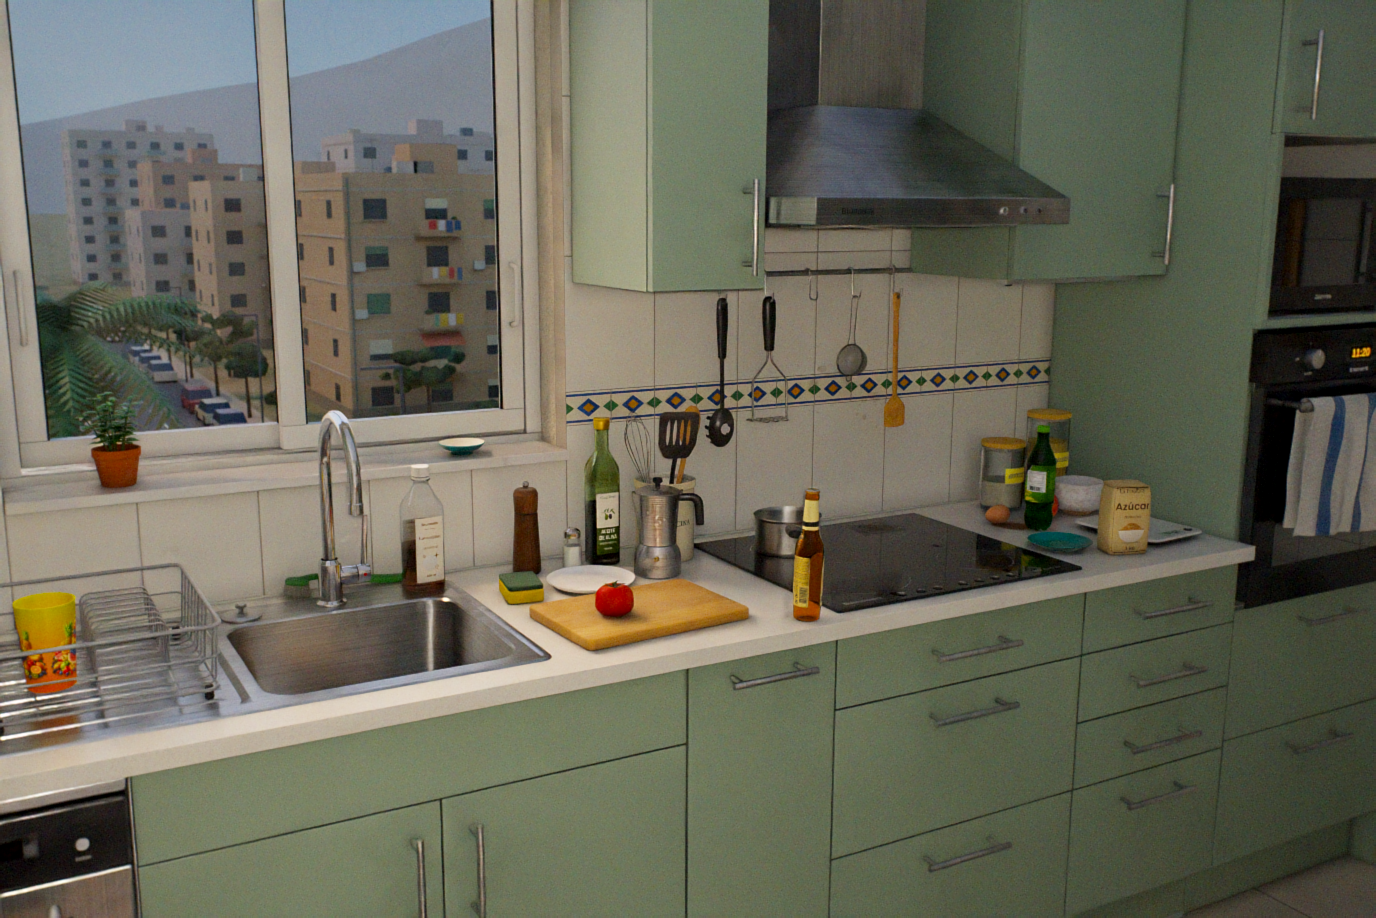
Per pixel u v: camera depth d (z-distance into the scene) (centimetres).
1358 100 271.9
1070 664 259.2
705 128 226.8
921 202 233.7
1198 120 278.1
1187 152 281.2
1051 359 321.3
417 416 258.2
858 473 298.9
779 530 261.3
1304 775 304.5
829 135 240.3
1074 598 256.5
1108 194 276.2
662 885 219.6
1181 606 266.7
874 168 236.4
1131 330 298.9
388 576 244.3
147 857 176.7
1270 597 282.7
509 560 259.7
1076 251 274.6
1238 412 276.1
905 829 245.0
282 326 242.4
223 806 180.5
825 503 295.8
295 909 188.3
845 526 288.0
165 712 184.7
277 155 236.7
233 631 218.8
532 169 260.4
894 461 303.5
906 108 258.5
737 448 281.6
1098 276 279.0
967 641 244.4
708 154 227.9
